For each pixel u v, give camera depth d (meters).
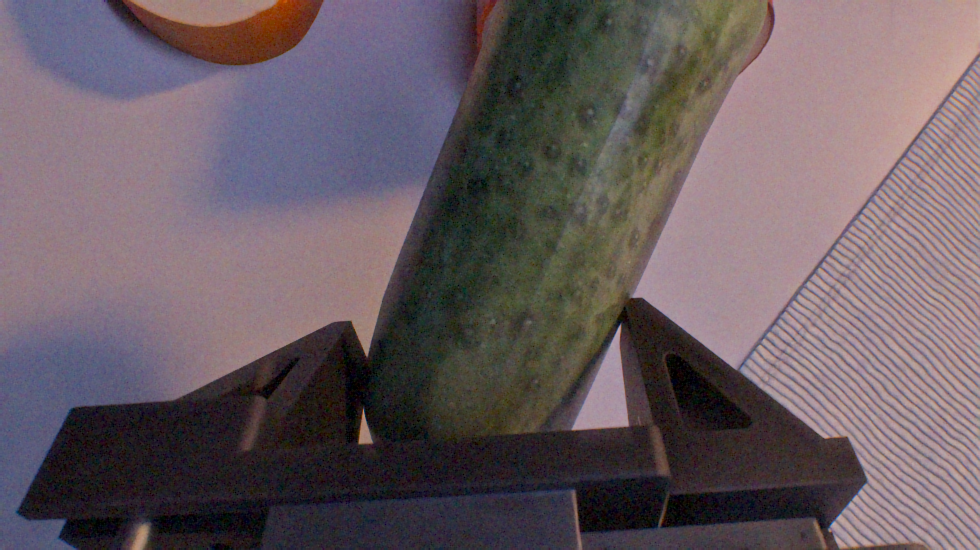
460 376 0.113
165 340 0.230
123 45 0.245
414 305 0.117
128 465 0.080
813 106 0.261
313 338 0.122
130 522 0.079
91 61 0.243
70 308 0.229
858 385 0.242
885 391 0.242
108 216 0.235
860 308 0.247
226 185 0.240
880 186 0.257
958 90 0.264
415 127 0.248
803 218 0.253
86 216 0.234
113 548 0.077
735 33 0.108
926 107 0.264
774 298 0.247
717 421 0.112
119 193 0.236
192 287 0.233
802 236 0.252
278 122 0.245
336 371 0.118
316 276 0.237
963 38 0.271
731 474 0.096
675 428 0.103
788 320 0.244
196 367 0.229
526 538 0.070
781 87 0.261
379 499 0.075
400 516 0.073
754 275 0.248
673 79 0.105
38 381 0.225
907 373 0.244
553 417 0.120
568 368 0.118
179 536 0.084
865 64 0.265
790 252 0.250
